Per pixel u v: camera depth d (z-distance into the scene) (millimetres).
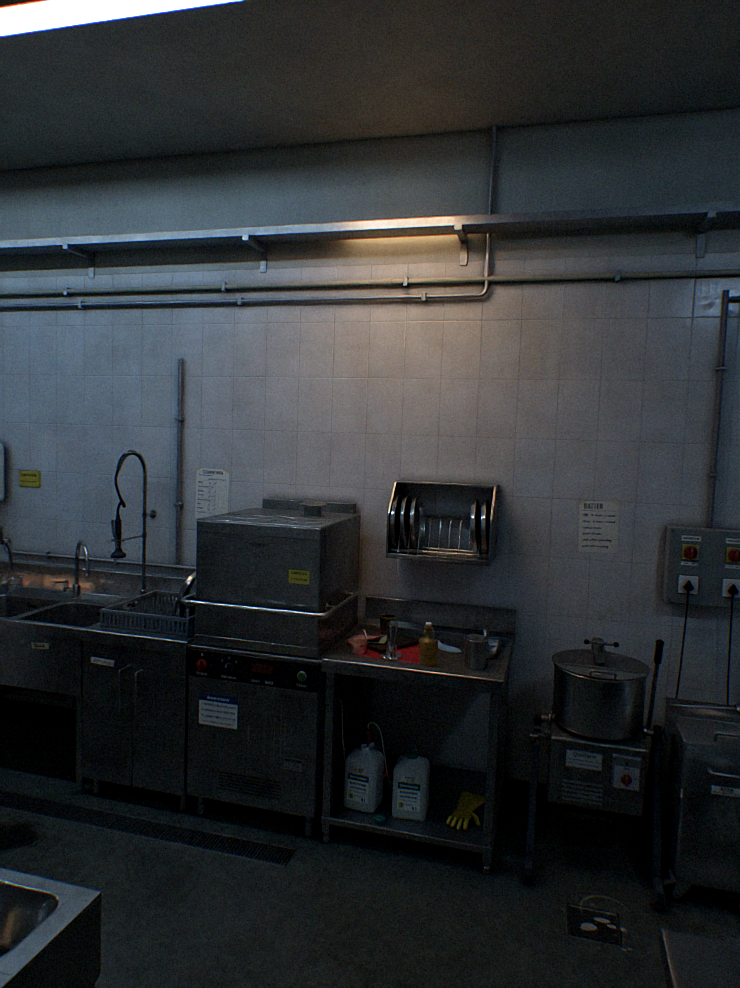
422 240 3612
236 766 3260
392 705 3815
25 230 4261
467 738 3713
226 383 3962
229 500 4003
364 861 3057
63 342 4238
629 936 2641
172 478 4094
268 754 3211
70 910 1430
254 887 2853
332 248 3745
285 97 3234
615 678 2920
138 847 3102
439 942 2574
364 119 3425
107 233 4109
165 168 3981
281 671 3161
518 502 3563
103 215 4108
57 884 1511
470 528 3335
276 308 3852
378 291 3691
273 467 3917
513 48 2773
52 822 3277
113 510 4216
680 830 2797
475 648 3064
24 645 3548
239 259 3893
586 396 3442
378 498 3763
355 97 3211
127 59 2954
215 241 3776
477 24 2624
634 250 3342
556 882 2956
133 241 3832
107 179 4086
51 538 4351
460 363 3599
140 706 3389
